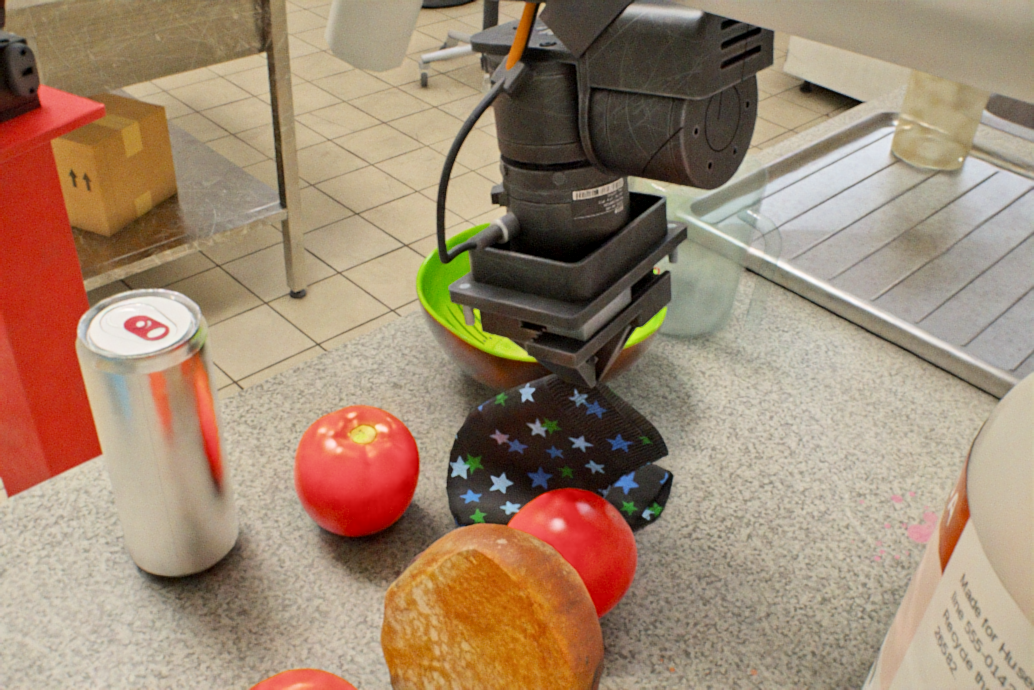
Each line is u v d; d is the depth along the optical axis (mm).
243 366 2097
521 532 434
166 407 447
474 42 424
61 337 1042
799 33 86
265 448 601
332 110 3157
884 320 725
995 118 1089
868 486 608
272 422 620
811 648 508
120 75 1788
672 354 704
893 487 608
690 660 498
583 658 409
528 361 572
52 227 985
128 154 2004
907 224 865
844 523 581
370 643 494
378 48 126
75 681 466
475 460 574
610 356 492
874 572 552
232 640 490
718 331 730
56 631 487
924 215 881
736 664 498
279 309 2271
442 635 428
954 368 698
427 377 666
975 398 685
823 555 560
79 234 2023
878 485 609
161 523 486
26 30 1609
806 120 3334
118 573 519
